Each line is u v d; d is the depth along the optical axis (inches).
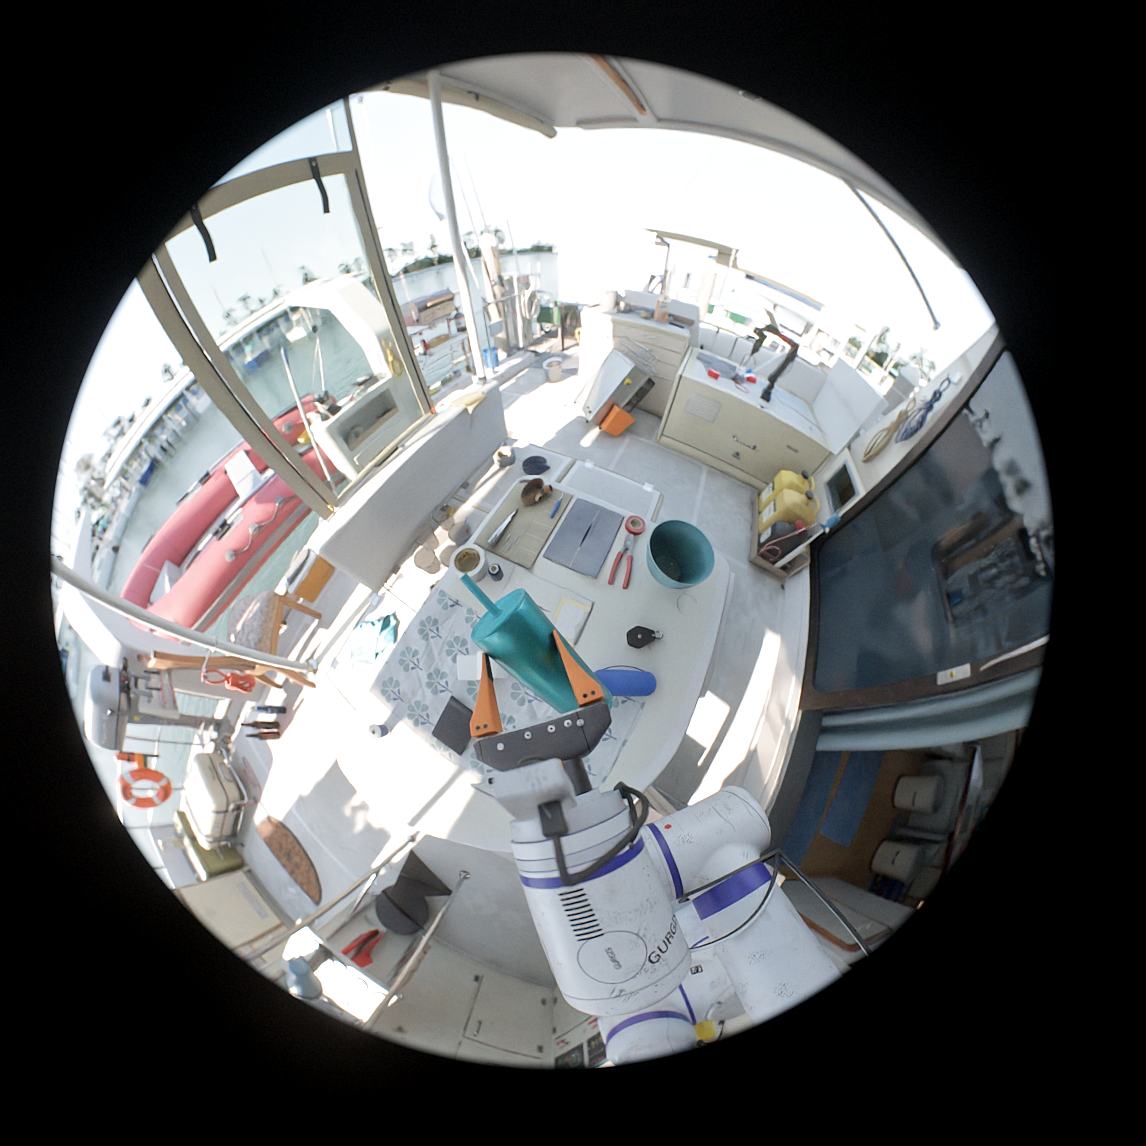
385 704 21.12
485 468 50.12
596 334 70.63
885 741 15.62
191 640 11.68
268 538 47.07
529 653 10.16
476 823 16.21
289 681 45.03
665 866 5.45
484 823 16.25
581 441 79.83
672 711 20.73
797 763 29.02
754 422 54.92
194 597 28.87
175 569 33.32
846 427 39.91
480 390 41.08
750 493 69.92
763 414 51.53
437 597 26.48
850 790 26.08
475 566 26.10
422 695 21.77
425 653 23.70
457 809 16.78
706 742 40.46
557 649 10.89
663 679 22.19
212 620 34.89
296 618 53.25
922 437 15.31
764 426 53.87
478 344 35.50
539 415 87.63
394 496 34.55
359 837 29.50
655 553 27.48
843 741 24.13
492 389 42.48
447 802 17.04
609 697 12.38
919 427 15.86
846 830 20.34
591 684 8.66
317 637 51.12
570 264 76.71
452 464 43.28
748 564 58.36
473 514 44.74
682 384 58.68
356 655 32.19
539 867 3.92
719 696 44.52
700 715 43.15
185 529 36.86
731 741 39.77
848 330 59.35
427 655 23.62
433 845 31.24
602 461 75.21
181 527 35.27
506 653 10.01
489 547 29.12
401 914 18.48
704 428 65.83
